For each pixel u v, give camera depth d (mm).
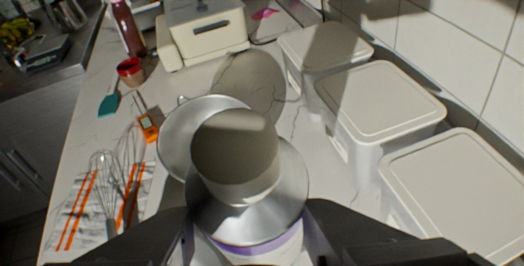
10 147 1132
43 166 1236
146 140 636
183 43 792
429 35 438
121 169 601
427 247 88
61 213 540
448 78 429
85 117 760
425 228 286
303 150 561
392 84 448
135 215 513
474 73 379
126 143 658
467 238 269
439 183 317
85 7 1500
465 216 284
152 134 641
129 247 112
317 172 520
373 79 464
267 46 870
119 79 873
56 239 499
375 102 426
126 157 625
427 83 480
